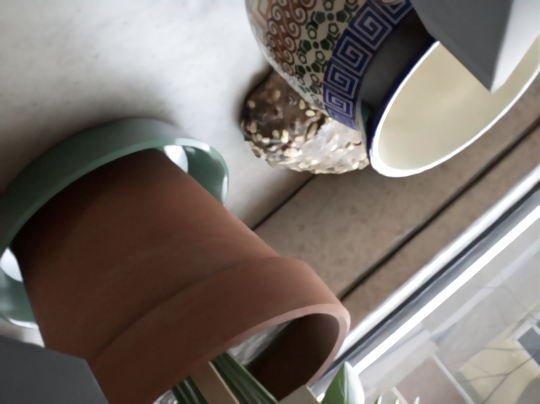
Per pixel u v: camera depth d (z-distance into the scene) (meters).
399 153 0.310
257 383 0.327
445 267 0.471
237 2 0.339
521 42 0.069
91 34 0.304
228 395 0.280
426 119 0.323
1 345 0.086
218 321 0.288
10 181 0.336
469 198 0.458
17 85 0.300
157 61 0.337
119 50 0.319
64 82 0.314
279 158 0.405
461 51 0.079
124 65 0.327
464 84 0.325
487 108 0.323
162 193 0.335
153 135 0.339
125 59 0.325
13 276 0.377
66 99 0.321
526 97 0.454
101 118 0.342
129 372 0.285
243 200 0.463
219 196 0.398
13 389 0.082
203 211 0.335
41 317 0.331
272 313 0.294
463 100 0.324
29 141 0.326
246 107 0.393
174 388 0.334
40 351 0.090
